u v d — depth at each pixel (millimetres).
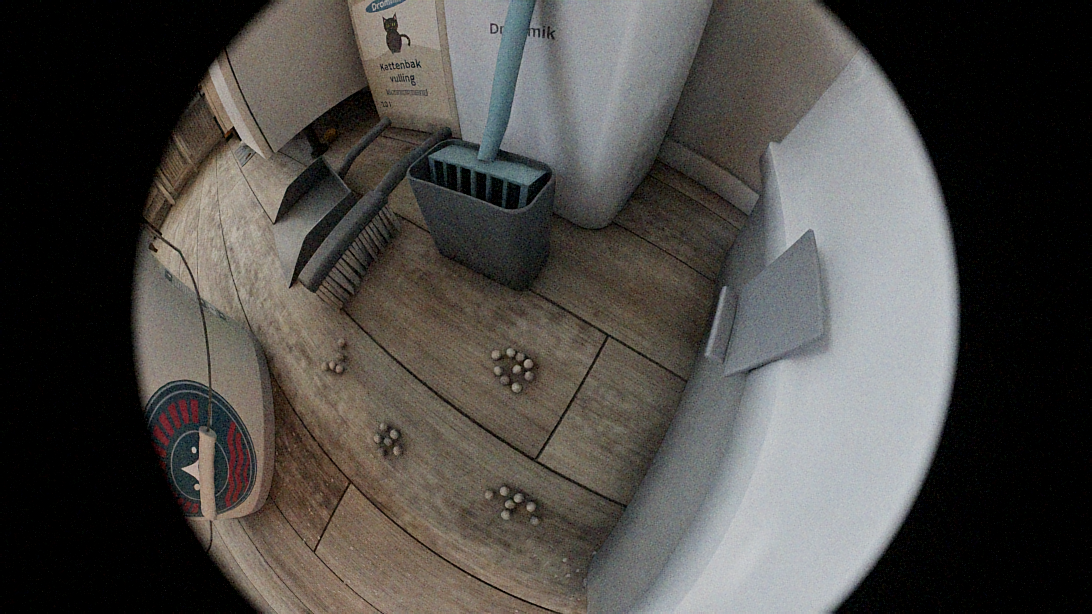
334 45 202
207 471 57
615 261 284
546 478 197
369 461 188
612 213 278
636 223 309
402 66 254
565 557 167
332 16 144
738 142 269
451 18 133
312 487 164
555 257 281
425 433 205
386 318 243
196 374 82
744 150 272
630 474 200
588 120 180
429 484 187
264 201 320
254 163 402
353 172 336
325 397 205
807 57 96
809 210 96
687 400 203
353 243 230
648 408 224
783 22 79
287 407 193
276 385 200
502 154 190
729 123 255
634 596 78
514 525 179
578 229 298
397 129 388
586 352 243
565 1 96
